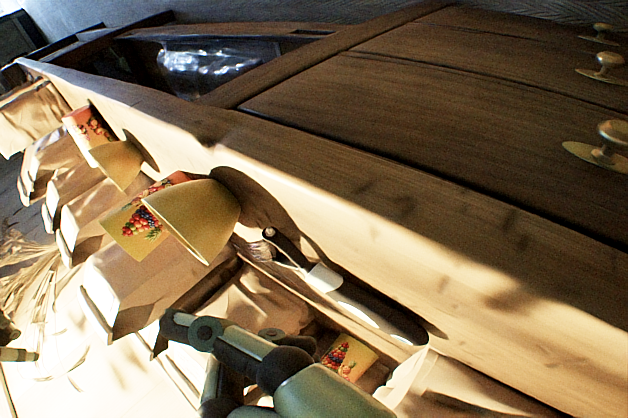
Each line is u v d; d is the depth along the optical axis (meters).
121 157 0.467
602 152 0.197
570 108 0.257
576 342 0.130
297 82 0.360
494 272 0.142
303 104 0.316
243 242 0.458
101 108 0.479
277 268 0.441
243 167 0.244
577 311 0.118
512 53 0.365
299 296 0.498
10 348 0.199
